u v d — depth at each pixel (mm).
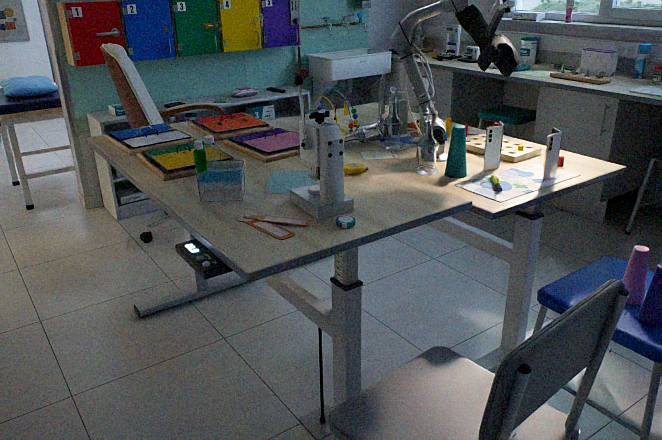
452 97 4017
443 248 3102
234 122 2335
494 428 931
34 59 6332
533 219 1940
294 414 1959
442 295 2656
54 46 3315
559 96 3317
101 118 3364
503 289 2696
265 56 4067
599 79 3215
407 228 1466
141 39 3367
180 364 2222
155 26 3389
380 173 1809
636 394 2020
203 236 1404
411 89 4321
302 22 4149
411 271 2873
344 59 4076
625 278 1716
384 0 4535
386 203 1575
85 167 3632
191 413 1973
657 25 3394
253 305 2606
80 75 3415
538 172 1964
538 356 925
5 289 2781
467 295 2652
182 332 2420
